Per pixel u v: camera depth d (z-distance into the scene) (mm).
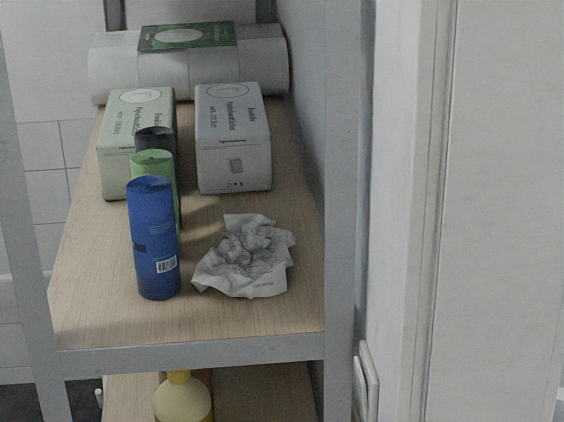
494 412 746
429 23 579
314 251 1135
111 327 988
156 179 1003
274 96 1677
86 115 2005
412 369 727
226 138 1247
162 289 1029
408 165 640
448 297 679
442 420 744
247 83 1452
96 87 1588
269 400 1463
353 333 1073
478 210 642
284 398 1467
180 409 1149
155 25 1745
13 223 863
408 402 745
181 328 984
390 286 740
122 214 1242
